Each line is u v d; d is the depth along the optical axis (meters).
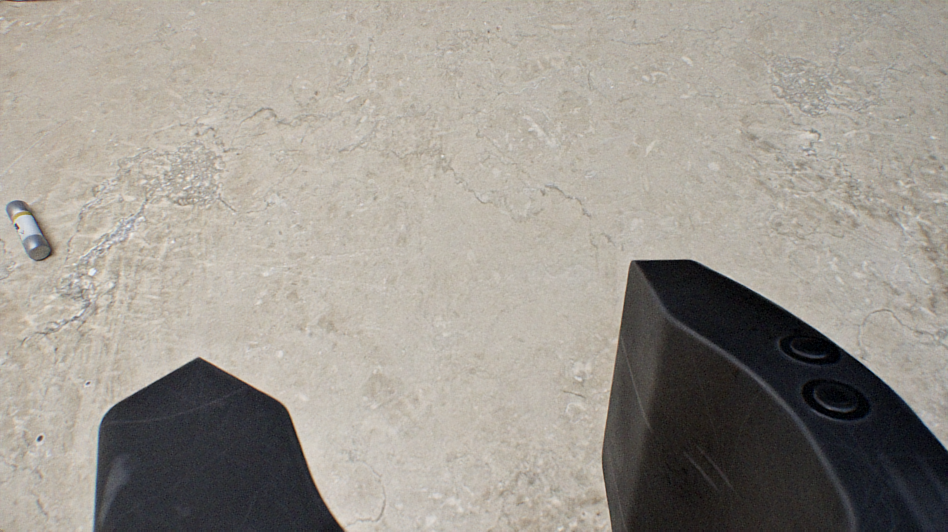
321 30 0.471
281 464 0.090
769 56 0.441
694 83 0.431
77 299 0.364
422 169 0.402
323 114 0.429
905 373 0.325
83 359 0.346
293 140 0.418
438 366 0.336
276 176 0.404
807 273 0.356
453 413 0.323
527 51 0.452
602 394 0.325
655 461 0.134
